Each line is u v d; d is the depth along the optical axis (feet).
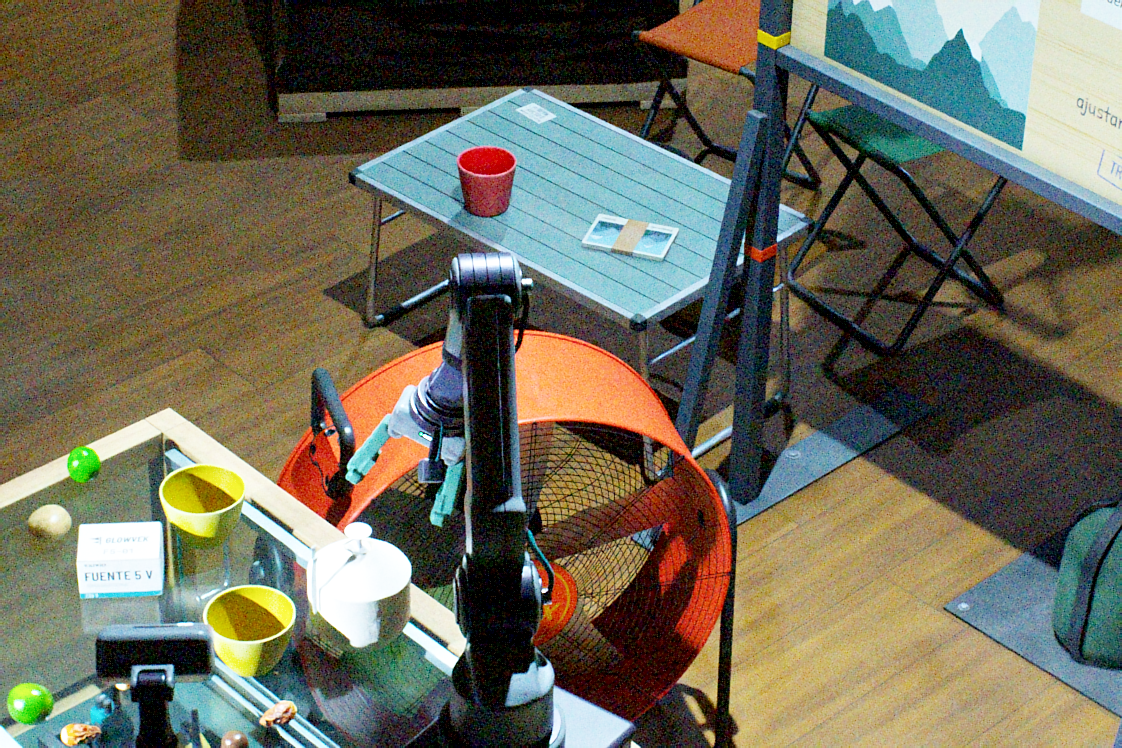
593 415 12.640
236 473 10.754
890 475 16.385
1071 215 19.052
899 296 18.086
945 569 15.627
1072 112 13.284
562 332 17.588
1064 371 17.393
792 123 20.040
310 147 19.507
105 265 18.083
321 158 19.379
